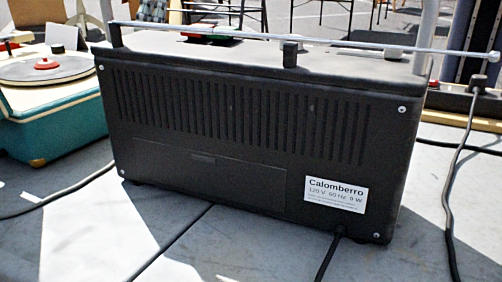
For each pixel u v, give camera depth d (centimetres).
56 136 55.7
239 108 39.8
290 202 42.9
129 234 43.5
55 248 41.6
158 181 49.6
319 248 41.5
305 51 41.0
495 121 66.6
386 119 34.4
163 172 48.4
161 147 46.6
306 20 547.9
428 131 66.5
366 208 39.4
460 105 68.7
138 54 41.7
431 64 37.3
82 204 48.4
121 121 47.3
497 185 52.0
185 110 42.6
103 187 51.7
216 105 40.7
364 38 448.6
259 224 45.0
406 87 32.5
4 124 53.3
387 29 492.7
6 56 75.3
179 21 294.0
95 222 45.4
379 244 42.0
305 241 42.4
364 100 34.4
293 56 35.3
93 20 466.3
